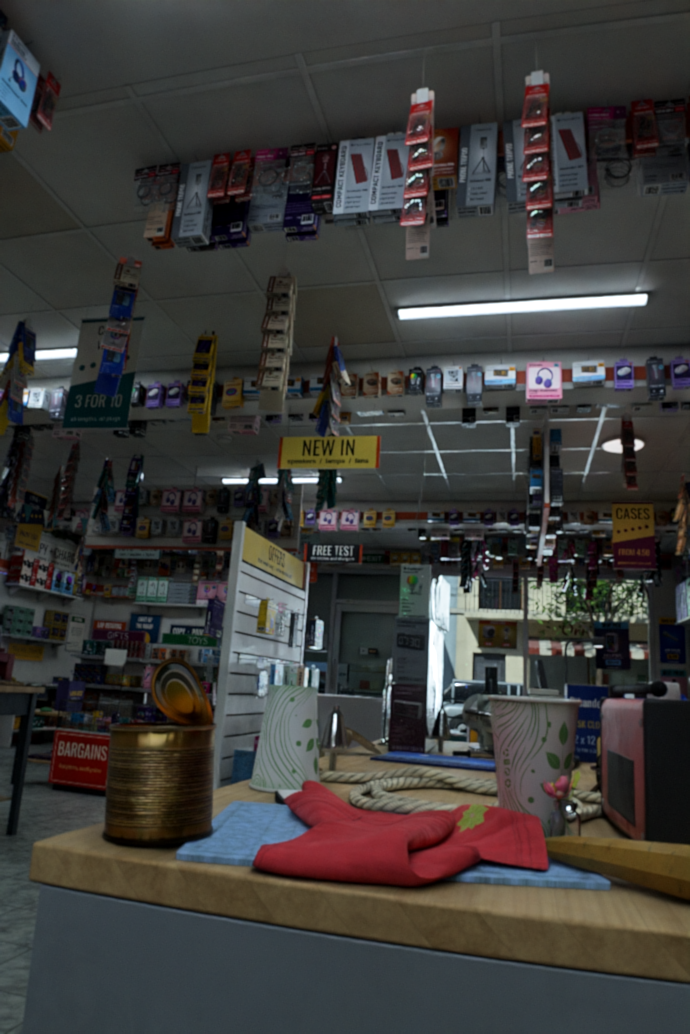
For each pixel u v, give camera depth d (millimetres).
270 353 2797
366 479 6369
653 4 1818
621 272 3031
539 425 4831
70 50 2087
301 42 2024
